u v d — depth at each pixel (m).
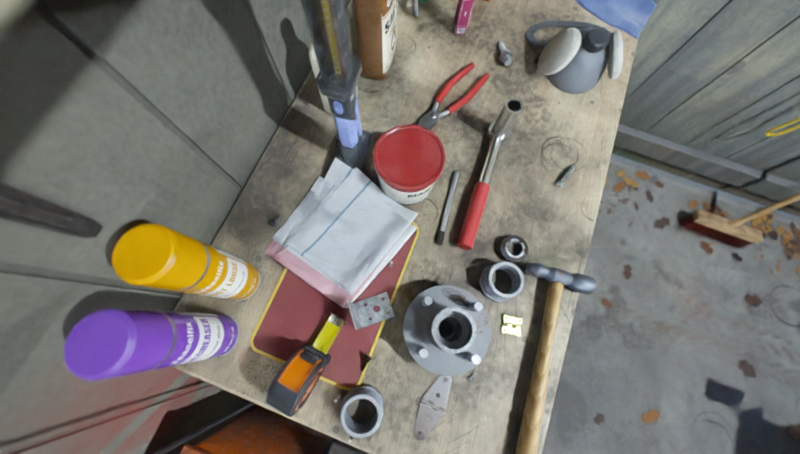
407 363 0.446
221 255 0.368
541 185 0.525
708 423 1.262
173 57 0.322
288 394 0.355
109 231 0.326
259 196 0.508
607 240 1.455
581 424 1.250
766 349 1.343
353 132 0.438
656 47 1.049
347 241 0.474
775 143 1.198
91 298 0.334
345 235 0.476
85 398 0.374
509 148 0.542
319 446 0.599
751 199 1.490
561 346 0.457
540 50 0.599
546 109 0.564
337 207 0.488
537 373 0.426
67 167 0.269
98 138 0.283
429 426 0.424
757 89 1.052
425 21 0.611
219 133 0.423
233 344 0.437
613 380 1.296
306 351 0.398
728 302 1.392
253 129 0.488
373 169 0.525
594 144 0.548
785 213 1.512
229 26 0.374
